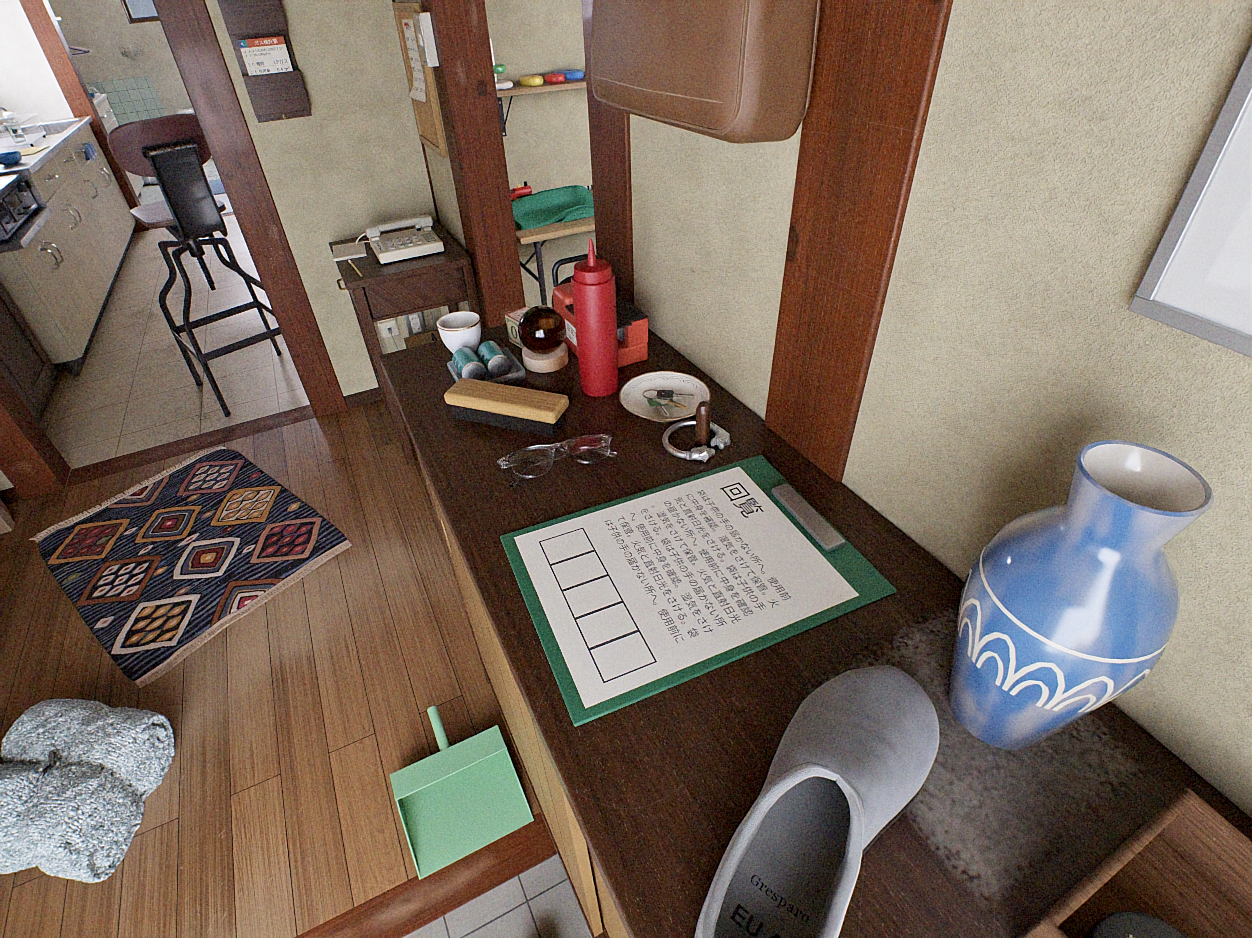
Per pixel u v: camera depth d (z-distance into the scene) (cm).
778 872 38.9
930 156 48.2
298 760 138.2
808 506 65.4
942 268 50.4
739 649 53.0
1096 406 42.9
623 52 60.3
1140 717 46.7
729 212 73.4
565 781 45.1
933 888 38.9
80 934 111.8
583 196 219.8
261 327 315.6
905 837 41.3
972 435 52.9
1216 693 41.2
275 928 112.7
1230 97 30.3
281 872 120.2
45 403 262.0
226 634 165.9
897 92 48.0
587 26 87.3
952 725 47.4
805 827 41.0
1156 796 42.5
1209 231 33.2
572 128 232.7
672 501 67.9
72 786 116.1
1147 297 36.7
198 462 226.2
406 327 242.9
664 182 83.9
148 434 242.7
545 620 56.0
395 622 167.8
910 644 53.2
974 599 40.4
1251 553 37.0
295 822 127.7
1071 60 37.4
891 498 64.2
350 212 213.5
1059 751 45.4
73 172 346.8
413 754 138.8
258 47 173.2
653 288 96.4
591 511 67.1
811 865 39.1
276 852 123.1
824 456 70.7
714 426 77.3
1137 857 39.1
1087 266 40.5
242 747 140.8
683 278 87.5
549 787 82.4
